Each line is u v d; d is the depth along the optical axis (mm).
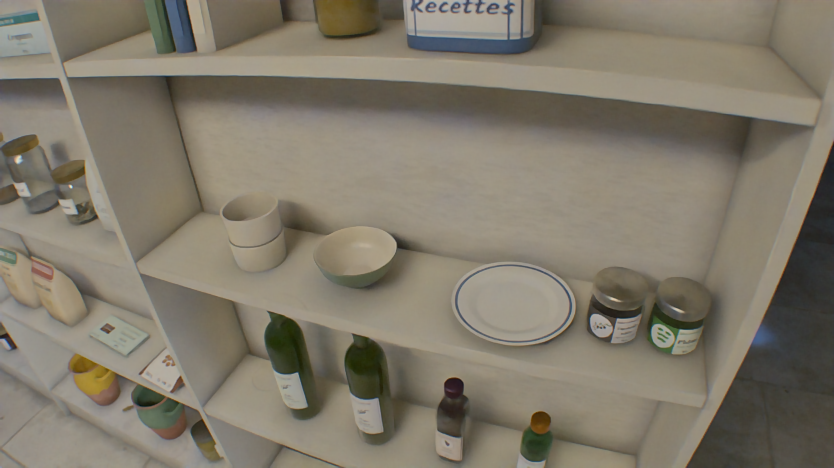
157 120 799
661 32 498
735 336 453
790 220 372
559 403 856
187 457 1311
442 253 777
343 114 712
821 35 328
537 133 619
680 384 523
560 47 447
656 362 554
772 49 439
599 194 628
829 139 329
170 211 860
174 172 855
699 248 609
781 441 1311
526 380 855
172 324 900
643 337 589
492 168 669
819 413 1367
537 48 446
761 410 1414
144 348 1158
